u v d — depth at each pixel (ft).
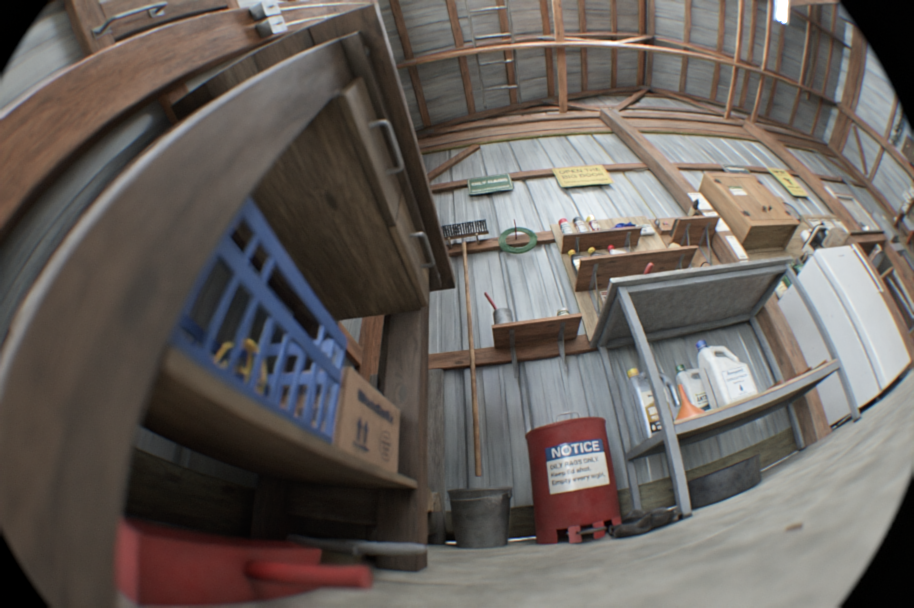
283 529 1.916
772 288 3.441
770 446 2.923
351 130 1.565
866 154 4.465
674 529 1.614
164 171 0.480
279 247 1.148
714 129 8.594
